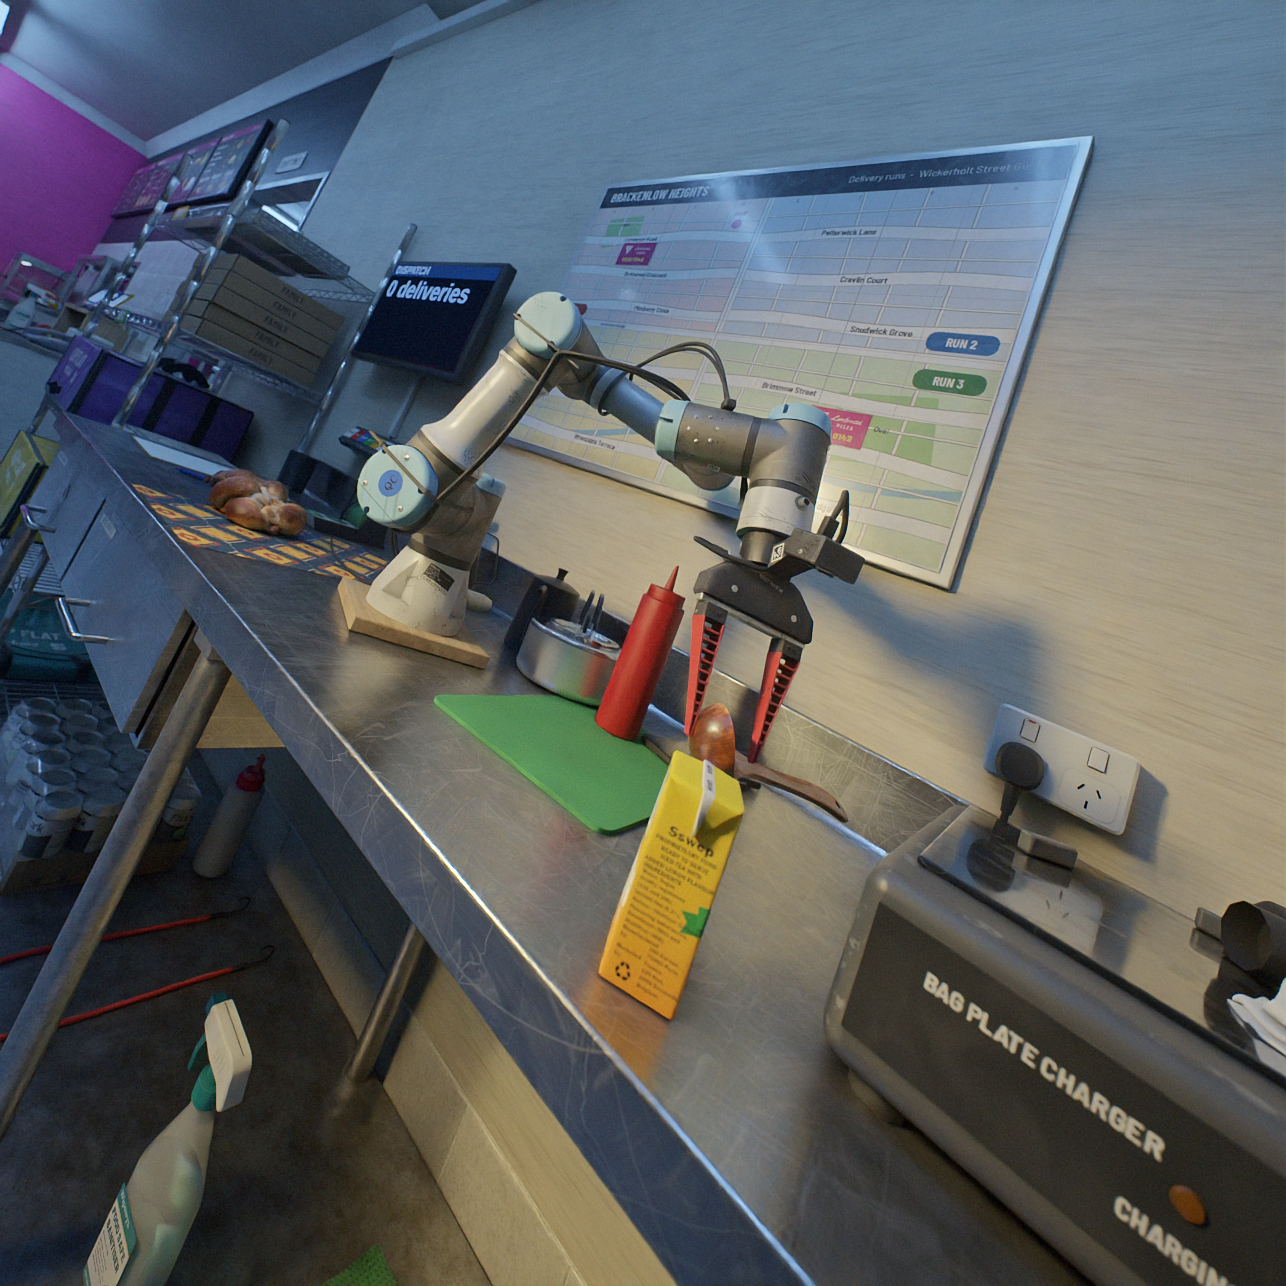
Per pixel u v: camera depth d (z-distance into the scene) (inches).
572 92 67.98
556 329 25.60
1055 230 32.65
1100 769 23.35
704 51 56.93
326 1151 32.16
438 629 29.20
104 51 164.18
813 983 14.91
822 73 47.35
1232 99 30.66
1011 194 34.63
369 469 25.95
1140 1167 9.14
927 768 27.91
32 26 167.95
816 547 17.92
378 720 18.98
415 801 15.33
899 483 32.43
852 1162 10.16
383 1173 32.28
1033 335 31.97
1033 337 31.93
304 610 26.57
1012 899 13.12
